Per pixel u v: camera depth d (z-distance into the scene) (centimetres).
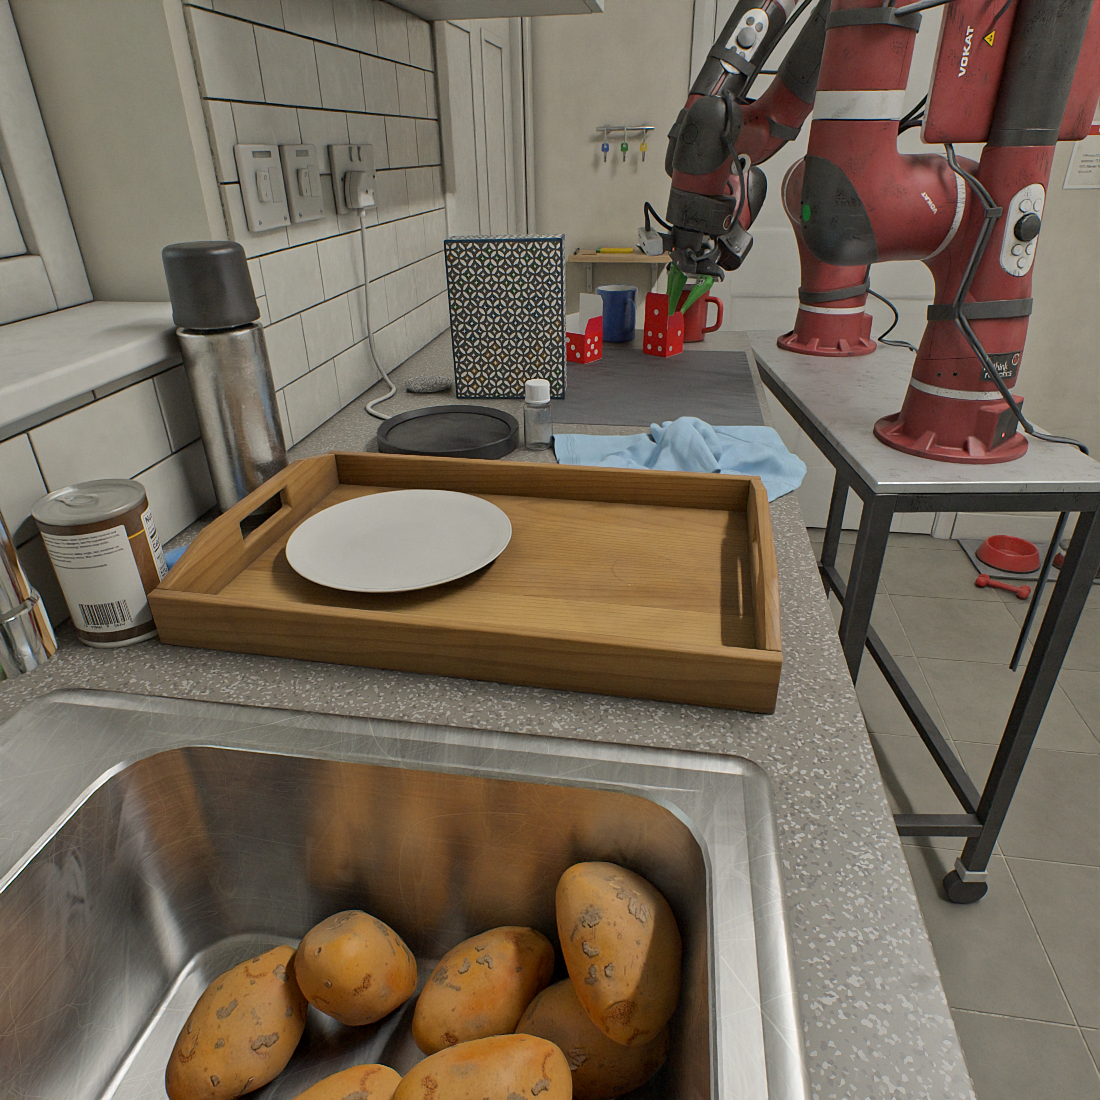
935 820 130.8
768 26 131.0
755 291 240.6
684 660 49.6
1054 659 113.0
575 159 231.3
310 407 100.6
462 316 108.6
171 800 49.6
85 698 52.3
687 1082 36.8
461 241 103.9
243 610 55.2
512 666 52.6
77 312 77.6
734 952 35.3
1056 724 181.5
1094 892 141.0
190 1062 43.3
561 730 49.2
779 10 130.3
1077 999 123.6
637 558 67.6
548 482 78.6
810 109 116.2
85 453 62.4
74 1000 43.9
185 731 49.3
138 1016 49.0
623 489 77.3
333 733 49.0
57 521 53.1
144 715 50.8
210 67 75.3
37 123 75.0
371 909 52.2
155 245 80.1
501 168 211.2
